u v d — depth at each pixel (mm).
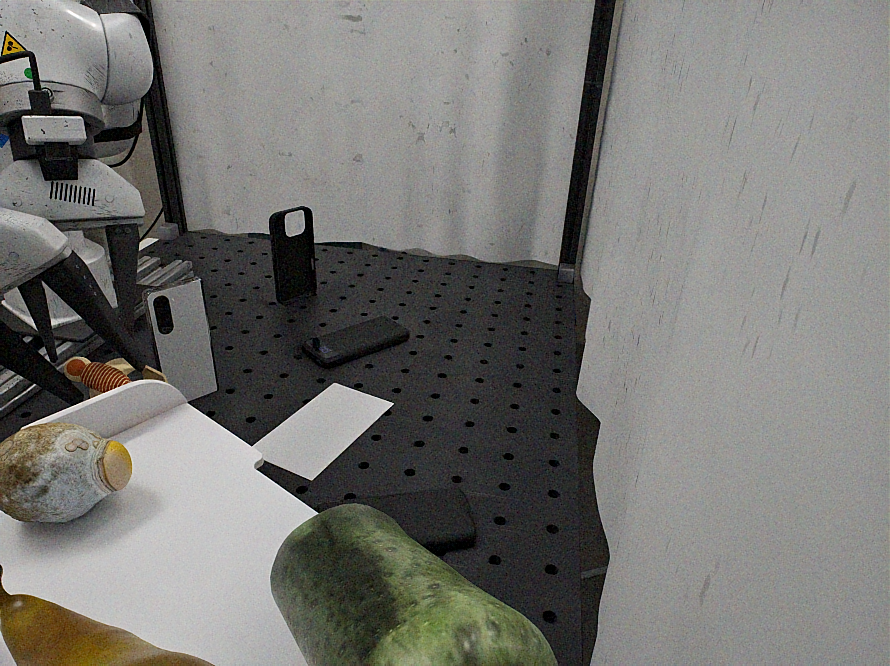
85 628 211
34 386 773
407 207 1232
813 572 184
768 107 244
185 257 1184
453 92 1104
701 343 293
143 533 286
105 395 337
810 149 211
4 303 897
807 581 187
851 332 191
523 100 1096
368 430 742
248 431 730
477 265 1212
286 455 694
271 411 767
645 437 410
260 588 263
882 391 163
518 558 582
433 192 1201
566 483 675
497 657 143
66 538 282
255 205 1291
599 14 971
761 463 237
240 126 1216
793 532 214
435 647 143
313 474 669
